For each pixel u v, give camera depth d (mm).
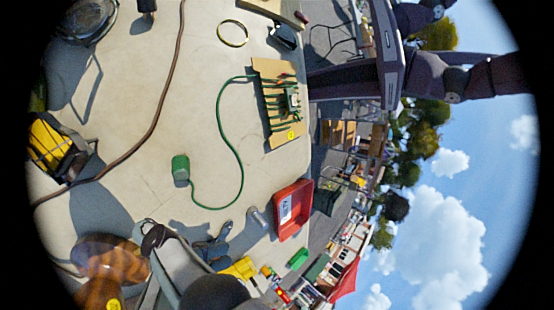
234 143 199
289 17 183
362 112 3798
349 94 543
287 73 207
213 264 63
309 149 364
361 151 3978
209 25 110
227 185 204
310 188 363
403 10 123
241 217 239
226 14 117
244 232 253
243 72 177
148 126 100
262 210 281
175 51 93
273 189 292
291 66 222
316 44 1306
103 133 54
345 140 1414
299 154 334
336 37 1669
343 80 550
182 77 116
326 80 638
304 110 309
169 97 112
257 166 244
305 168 372
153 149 110
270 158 264
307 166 377
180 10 69
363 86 465
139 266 65
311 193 364
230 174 205
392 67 179
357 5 549
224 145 187
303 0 927
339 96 599
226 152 192
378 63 204
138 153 94
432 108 12624
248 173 232
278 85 208
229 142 189
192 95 134
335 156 2450
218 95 157
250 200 248
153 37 66
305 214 407
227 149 192
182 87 120
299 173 355
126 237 72
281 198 261
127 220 79
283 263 473
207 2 88
